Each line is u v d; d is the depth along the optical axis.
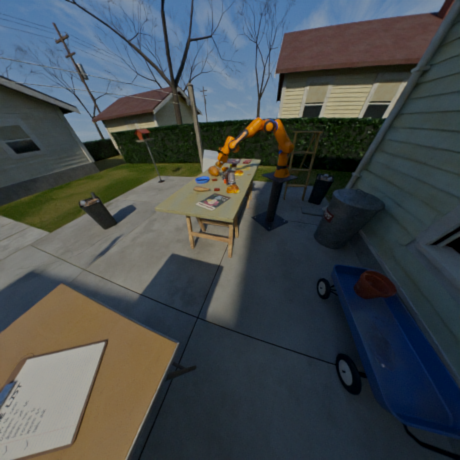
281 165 1.465
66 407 0.307
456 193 0.729
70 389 0.332
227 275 1.401
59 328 0.452
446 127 0.810
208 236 1.505
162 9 3.445
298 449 0.594
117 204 2.846
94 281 1.395
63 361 0.378
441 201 0.801
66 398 0.319
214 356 0.902
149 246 1.782
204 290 1.285
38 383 0.339
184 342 0.971
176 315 1.119
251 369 0.840
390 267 1.080
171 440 0.633
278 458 0.579
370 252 1.313
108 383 0.345
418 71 0.975
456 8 0.743
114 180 4.228
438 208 0.810
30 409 0.302
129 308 1.171
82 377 0.351
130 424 0.291
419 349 0.660
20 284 1.388
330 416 0.665
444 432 0.429
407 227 0.994
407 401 0.548
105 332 0.443
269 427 0.654
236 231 1.699
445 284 0.725
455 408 0.497
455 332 0.637
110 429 0.284
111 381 0.349
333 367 0.817
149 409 0.313
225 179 1.418
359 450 0.575
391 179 1.201
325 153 3.772
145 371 0.365
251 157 4.500
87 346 0.408
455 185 0.740
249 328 1.025
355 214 1.199
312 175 3.668
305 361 0.852
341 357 0.781
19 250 1.841
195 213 0.994
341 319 1.025
